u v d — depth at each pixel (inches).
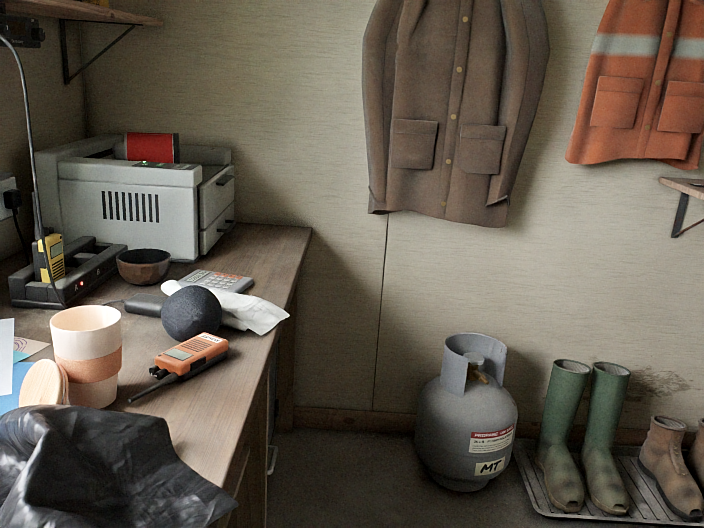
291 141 72.21
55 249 46.61
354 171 73.21
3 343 40.60
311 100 70.65
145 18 61.88
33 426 25.85
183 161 68.58
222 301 48.29
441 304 78.53
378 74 64.23
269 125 71.66
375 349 80.79
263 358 41.12
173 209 56.95
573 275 76.90
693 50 64.14
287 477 74.39
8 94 55.80
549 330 79.41
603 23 64.48
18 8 49.93
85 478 25.91
